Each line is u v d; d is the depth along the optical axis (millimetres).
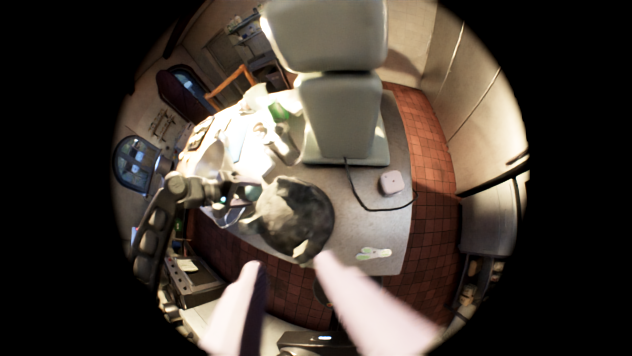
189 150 789
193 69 1210
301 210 246
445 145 1133
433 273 649
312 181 396
